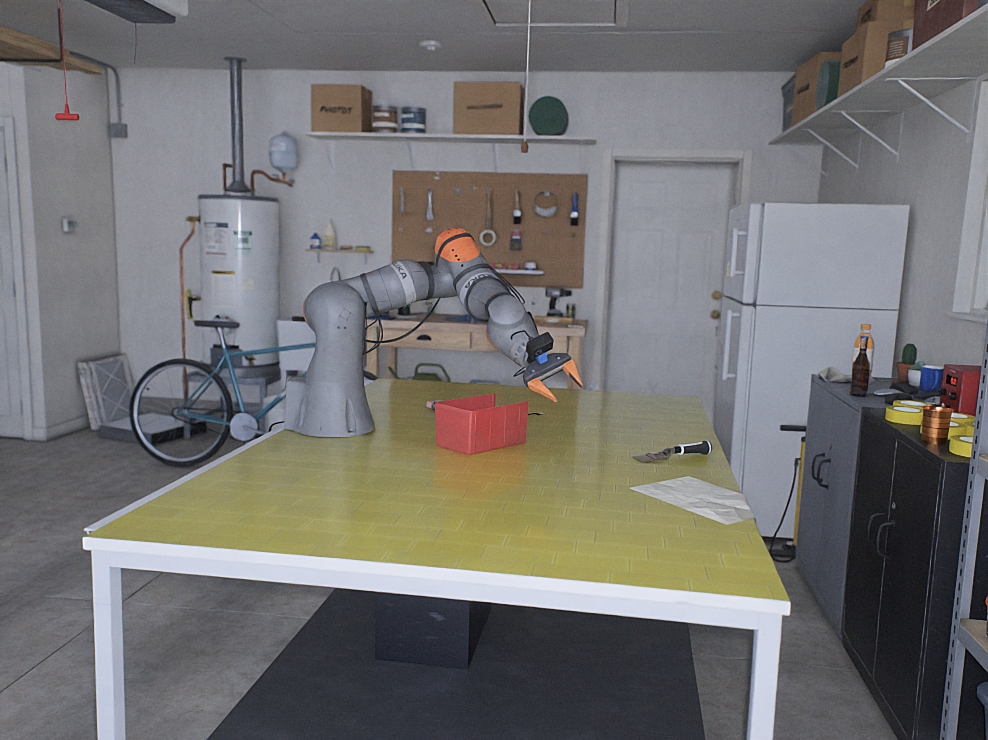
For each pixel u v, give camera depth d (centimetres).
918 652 237.7
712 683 280.4
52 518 419.4
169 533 162.6
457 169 592.7
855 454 302.7
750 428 405.9
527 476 208.2
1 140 540.3
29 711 254.5
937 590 230.2
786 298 394.6
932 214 363.1
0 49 440.2
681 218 591.9
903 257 385.0
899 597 253.7
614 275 604.1
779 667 292.7
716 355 602.8
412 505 183.2
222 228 558.7
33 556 371.3
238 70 565.7
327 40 502.4
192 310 635.6
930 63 303.3
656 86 566.4
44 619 312.9
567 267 589.9
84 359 604.2
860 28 367.5
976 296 331.5
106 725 166.2
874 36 356.8
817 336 395.2
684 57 518.7
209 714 254.3
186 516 172.4
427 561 152.0
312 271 618.3
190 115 613.2
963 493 225.4
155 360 645.8
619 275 603.7
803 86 468.3
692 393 608.9
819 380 357.4
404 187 597.1
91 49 556.2
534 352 216.4
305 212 612.4
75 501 445.8
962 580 210.5
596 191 582.0
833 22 431.9
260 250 569.1
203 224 565.5
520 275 595.3
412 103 590.1
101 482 479.7
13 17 479.8
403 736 206.8
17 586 340.6
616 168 592.8
